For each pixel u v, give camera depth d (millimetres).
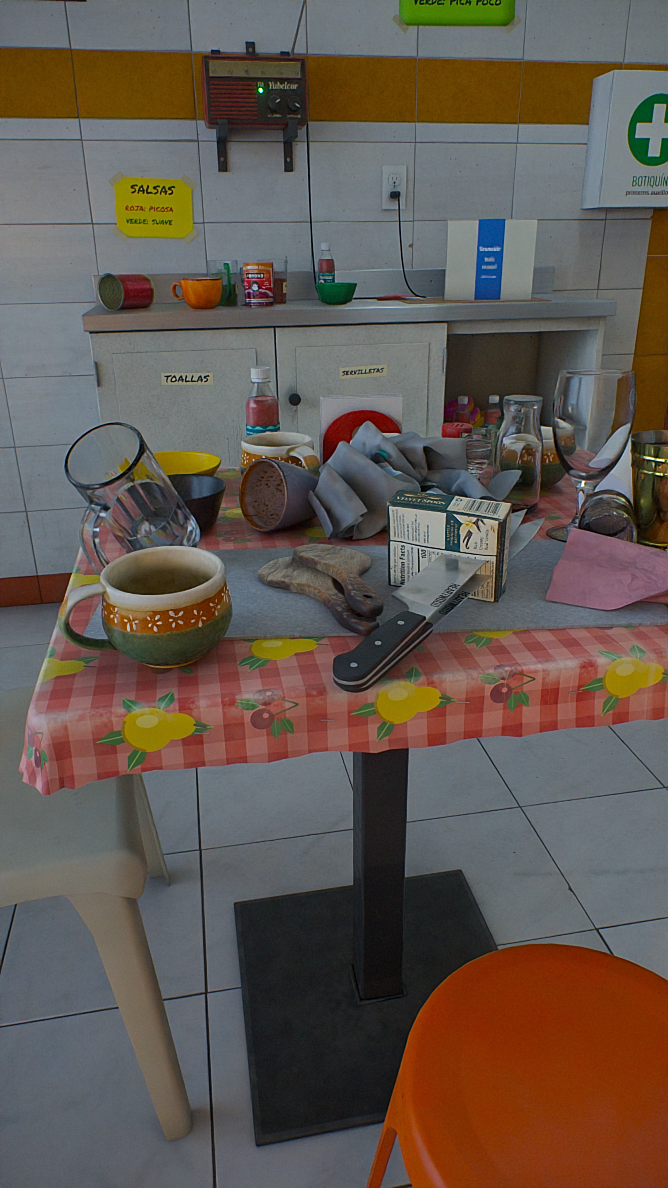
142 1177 982
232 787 1696
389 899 1124
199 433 2069
